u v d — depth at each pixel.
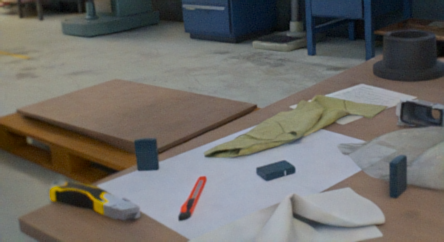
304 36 4.836
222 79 3.871
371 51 4.055
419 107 1.168
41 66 4.529
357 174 0.945
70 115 2.645
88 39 5.534
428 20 4.322
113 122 2.519
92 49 5.064
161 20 6.396
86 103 2.815
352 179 0.928
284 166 0.959
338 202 0.840
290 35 4.870
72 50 5.070
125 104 2.766
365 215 0.789
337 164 0.986
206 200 0.884
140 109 2.678
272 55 4.471
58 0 7.487
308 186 0.912
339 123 1.181
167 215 0.844
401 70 1.466
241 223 0.808
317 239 0.748
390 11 4.320
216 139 1.131
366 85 1.431
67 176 2.462
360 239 0.752
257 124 1.202
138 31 5.807
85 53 4.917
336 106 1.264
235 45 4.903
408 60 1.457
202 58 4.500
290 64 4.167
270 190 0.905
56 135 2.555
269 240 0.700
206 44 5.007
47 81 4.067
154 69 4.240
